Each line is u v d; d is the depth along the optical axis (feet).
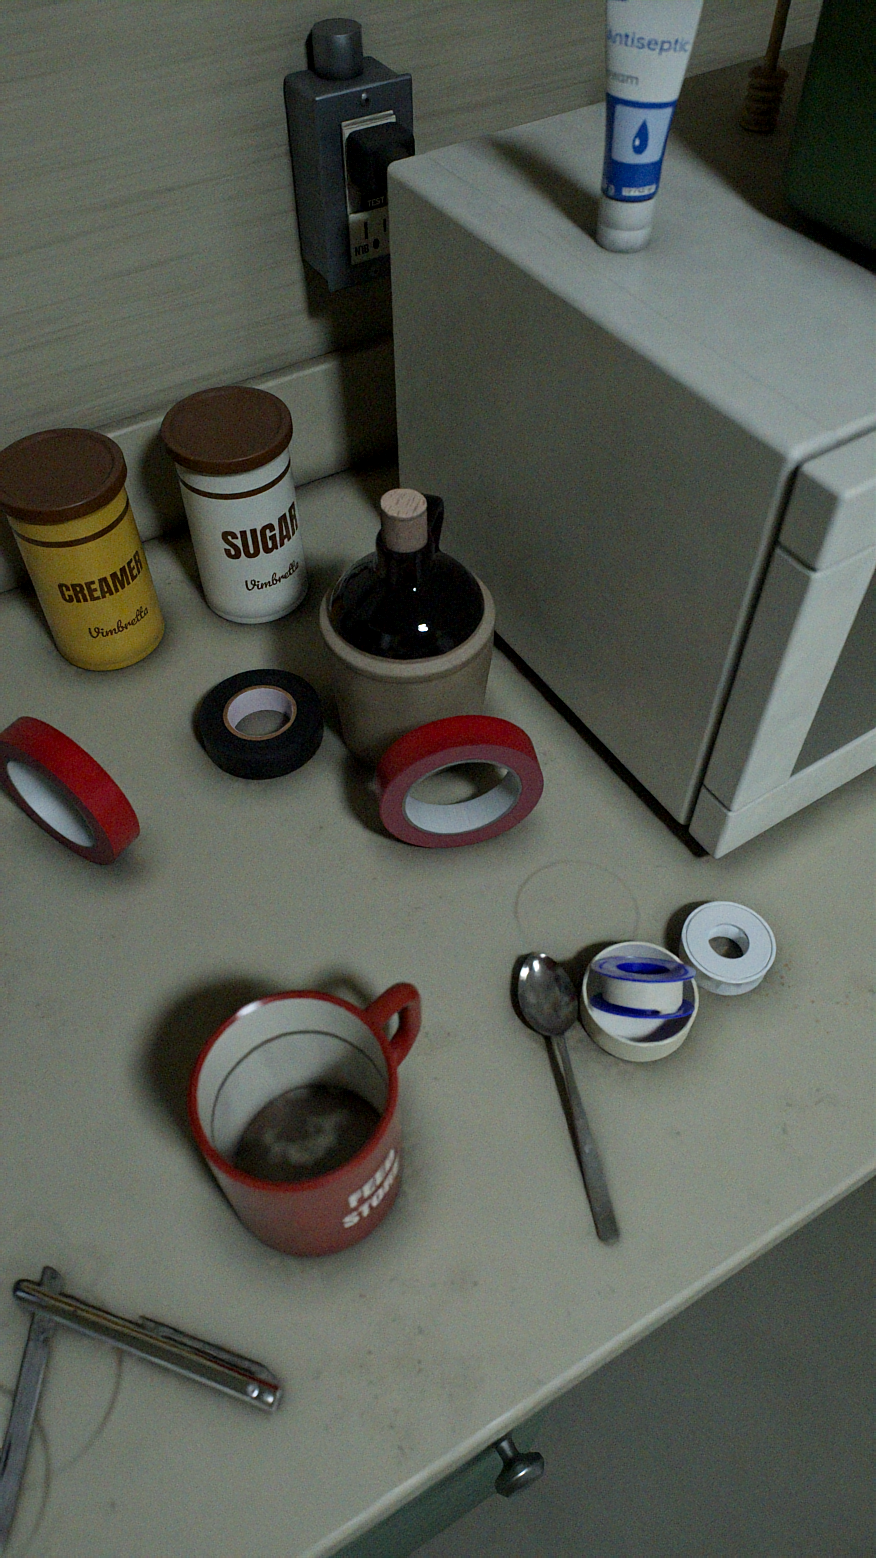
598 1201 1.582
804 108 1.543
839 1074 1.706
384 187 1.996
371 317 2.465
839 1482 3.878
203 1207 1.590
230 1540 1.344
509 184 1.773
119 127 1.928
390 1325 1.491
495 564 2.120
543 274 1.599
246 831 2.005
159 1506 1.366
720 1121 1.662
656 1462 3.921
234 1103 1.552
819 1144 1.639
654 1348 4.148
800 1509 3.830
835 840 1.980
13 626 2.345
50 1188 1.609
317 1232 1.440
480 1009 1.780
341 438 2.592
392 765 1.799
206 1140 1.332
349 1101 1.667
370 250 2.164
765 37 2.490
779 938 1.856
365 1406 1.431
